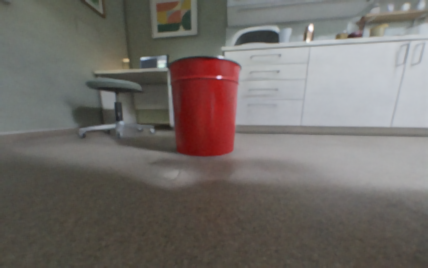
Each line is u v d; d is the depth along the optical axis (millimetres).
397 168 451
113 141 882
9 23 832
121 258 169
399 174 406
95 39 1354
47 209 255
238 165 475
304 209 256
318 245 186
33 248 181
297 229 212
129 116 1781
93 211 250
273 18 1422
